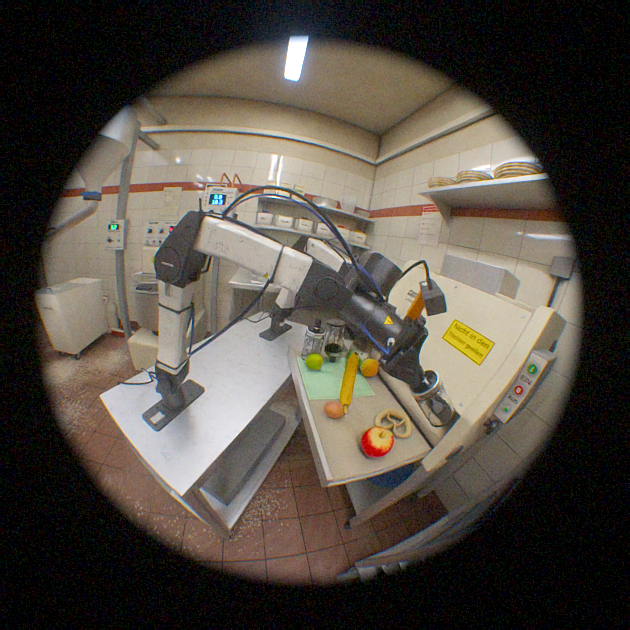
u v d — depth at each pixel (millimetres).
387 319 302
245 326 931
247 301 2165
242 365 651
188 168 1457
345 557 478
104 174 723
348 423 448
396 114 1197
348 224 2071
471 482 561
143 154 1226
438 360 441
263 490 799
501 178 453
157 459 253
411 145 1173
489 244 715
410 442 388
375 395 568
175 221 1164
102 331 1438
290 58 703
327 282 282
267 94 1191
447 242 1018
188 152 1380
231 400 489
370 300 314
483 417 277
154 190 1439
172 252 245
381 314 305
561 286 376
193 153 1401
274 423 1066
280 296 850
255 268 285
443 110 798
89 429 666
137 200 1417
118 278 1303
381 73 765
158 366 328
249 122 1396
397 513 694
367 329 318
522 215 508
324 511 721
